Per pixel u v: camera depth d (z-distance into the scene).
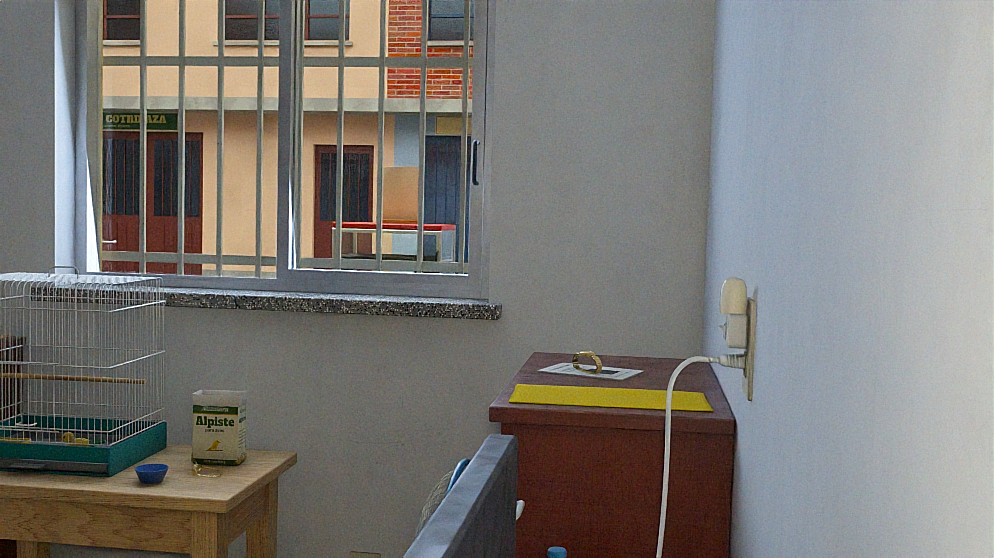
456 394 2.137
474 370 2.128
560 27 2.062
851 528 0.595
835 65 0.697
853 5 0.642
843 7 0.675
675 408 1.344
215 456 1.952
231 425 1.947
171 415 2.235
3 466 1.876
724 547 1.316
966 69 0.410
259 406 2.204
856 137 0.619
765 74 1.110
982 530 0.372
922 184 0.469
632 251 2.066
